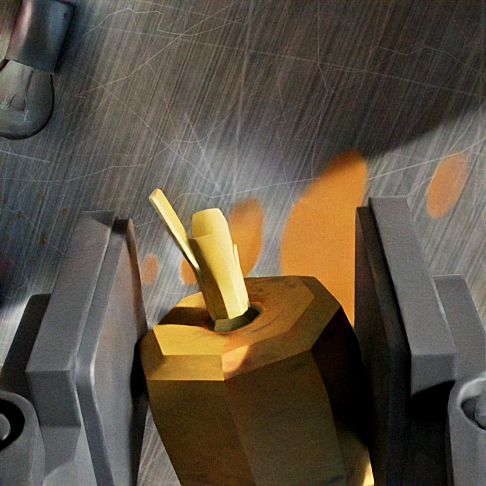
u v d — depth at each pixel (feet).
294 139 0.766
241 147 0.790
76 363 0.313
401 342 0.313
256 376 0.363
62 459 0.300
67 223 0.884
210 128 0.803
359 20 0.732
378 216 0.387
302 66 0.758
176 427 0.379
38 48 0.826
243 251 0.795
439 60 0.704
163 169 0.829
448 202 0.710
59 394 0.308
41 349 0.314
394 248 0.362
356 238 0.414
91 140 0.864
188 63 0.808
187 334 0.397
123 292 0.382
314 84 0.754
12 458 0.276
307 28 0.753
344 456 0.385
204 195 0.811
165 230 0.833
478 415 0.289
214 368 0.366
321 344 0.374
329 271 0.759
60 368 0.303
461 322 0.358
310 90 0.756
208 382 0.364
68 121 0.875
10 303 0.927
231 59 0.788
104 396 0.328
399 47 0.718
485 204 0.696
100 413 0.319
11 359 0.352
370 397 0.381
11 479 0.268
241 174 0.792
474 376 0.299
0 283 0.924
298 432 0.373
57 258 0.893
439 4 0.700
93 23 0.853
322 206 0.757
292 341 0.368
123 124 0.845
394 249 0.361
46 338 0.319
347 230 0.749
